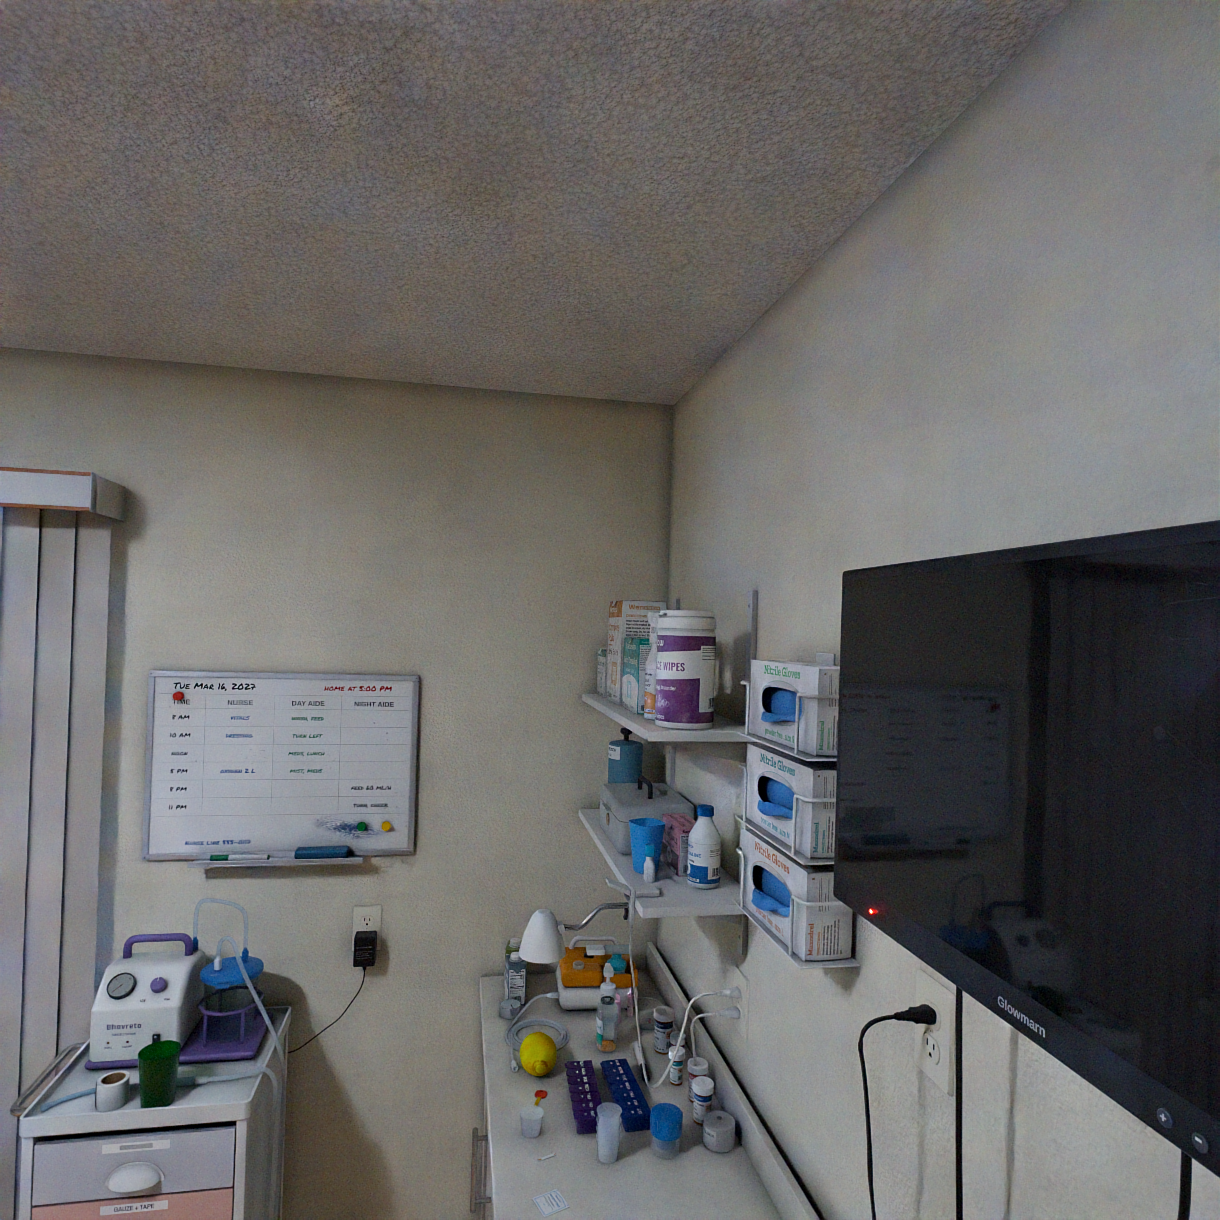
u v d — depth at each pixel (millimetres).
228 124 976
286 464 1948
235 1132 1536
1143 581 521
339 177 1085
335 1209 1965
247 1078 1637
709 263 1305
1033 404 780
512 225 1201
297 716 1941
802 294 1331
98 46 848
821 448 1241
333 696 1957
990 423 843
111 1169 1490
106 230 1257
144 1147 1500
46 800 1790
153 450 1891
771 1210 1229
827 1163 1146
